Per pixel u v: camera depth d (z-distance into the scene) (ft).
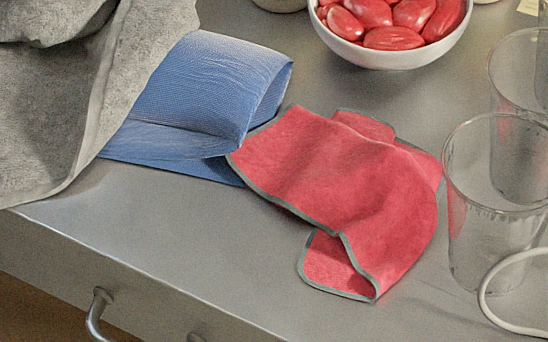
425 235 3.172
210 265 3.185
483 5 3.787
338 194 3.200
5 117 3.514
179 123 3.437
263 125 3.461
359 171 3.204
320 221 3.224
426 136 3.451
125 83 3.378
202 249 3.218
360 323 3.062
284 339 3.039
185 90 3.422
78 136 3.457
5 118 3.511
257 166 3.346
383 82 3.588
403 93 3.558
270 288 3.135
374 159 3.213
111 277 3.343
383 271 3.112
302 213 3.222
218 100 3.376
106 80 3.386
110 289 3.401
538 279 3.134
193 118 3.411
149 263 3.193
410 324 3.057
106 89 3.370
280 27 3.745
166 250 3.219
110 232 3.260
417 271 3.158
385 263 3.140
